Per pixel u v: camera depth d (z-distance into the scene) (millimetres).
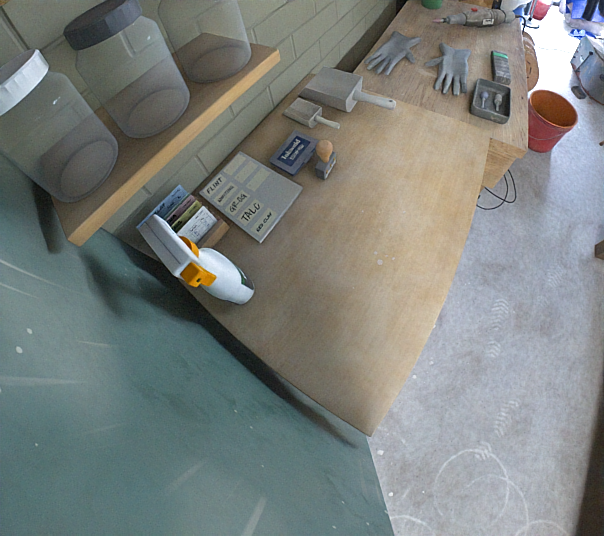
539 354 544
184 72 330
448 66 697
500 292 792
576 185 987
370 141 520
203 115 264
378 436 520
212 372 198
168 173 443
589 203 887
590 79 1324
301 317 308
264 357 271
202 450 85
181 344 215
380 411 194
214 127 505
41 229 183
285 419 178
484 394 523
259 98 590
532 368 519
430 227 365
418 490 337
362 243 374
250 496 63
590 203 885
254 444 114
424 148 479
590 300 588
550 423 346
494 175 560
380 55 794
